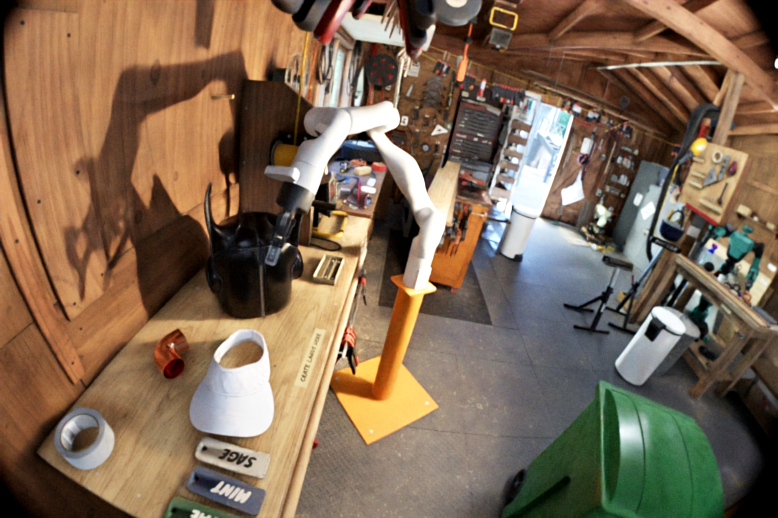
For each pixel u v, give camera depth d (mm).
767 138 2205
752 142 2462
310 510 1021
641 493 509
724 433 1395
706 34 1344
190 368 608
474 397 1707
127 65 446
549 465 963
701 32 1351
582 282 3332
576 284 3256
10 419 274
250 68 938
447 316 2375
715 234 2159
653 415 729
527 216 3267
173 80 598
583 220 5216
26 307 328
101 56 377
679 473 525
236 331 699
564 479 804
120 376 528
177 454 434
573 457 826
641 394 1801
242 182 1089
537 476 1004
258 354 695
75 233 421
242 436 487
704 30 1335
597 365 2066
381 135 962
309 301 909
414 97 3967
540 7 2325
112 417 444
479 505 1122
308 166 611
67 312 417
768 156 2216
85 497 414
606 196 5022
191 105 698
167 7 482
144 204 618
